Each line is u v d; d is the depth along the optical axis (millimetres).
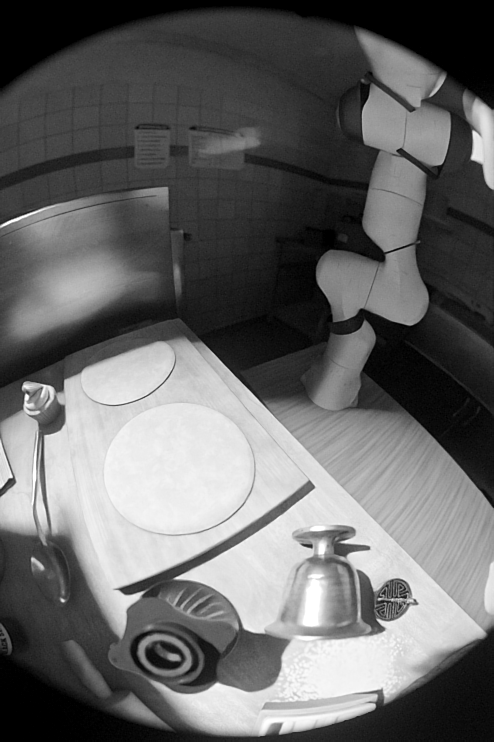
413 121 99
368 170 1198
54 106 313
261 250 1716
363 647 88
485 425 736
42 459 248
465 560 208
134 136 695
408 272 300
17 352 355
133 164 816
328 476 268
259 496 234
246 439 289
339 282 390
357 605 99
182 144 861
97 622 108
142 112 602
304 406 578
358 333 430
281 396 602
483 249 769
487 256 764
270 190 1374
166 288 512
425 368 1044
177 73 469
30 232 250
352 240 1239
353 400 587
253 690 63
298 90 770
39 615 85
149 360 395
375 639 92
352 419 546
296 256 1977
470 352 775
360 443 491
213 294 1736
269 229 1618
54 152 517
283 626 98
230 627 92
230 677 78
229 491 233
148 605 100
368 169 1192
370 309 393
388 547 183
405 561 163
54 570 139
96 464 244
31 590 106
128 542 180
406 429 516
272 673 81
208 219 1305
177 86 546
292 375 665
